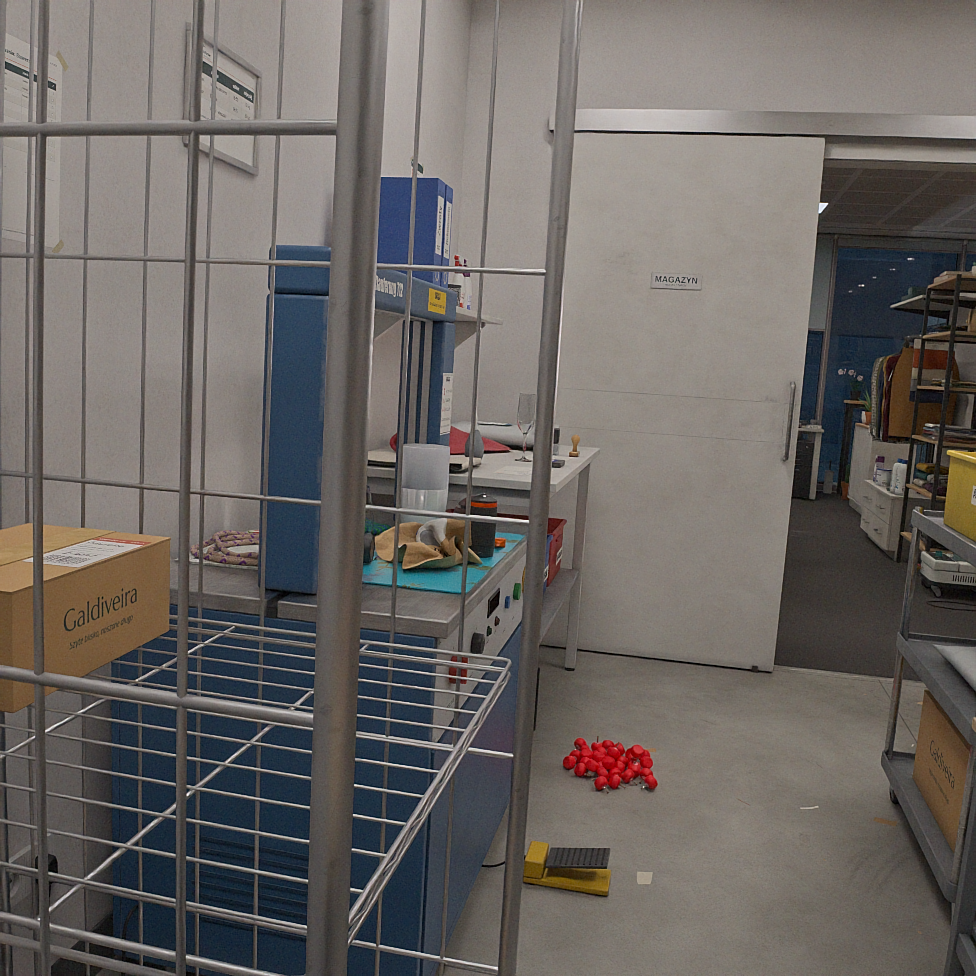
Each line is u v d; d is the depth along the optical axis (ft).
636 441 12.783
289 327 5.055
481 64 12.828
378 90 1.450
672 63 12.300
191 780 5.297
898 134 11.619
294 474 5.144
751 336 12.310
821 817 8.574
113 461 5.606
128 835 5.433
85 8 4.947
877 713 11.414
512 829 3.891
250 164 6.941
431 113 11.372
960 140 11.666
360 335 1.487
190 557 5.893
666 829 8.202
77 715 2.937
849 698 11.915
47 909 1.778
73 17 4.860
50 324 4.933
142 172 5.623
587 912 6.859
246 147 6.854
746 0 12.014
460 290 11.557
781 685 12.291
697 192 12.248
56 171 4.857
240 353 7.089
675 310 12.479
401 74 10.148
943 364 21.149
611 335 12.694
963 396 22.016
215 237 6.561
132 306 5.656
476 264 13.158
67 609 3.134
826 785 9.274
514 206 12.955
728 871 7.542
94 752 5.648
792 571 19.751
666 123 12.199
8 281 4.591
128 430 5.732
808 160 11.912
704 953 6.427
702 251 12.319
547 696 11.391
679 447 12.670
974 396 20.991
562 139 3.529
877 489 23.045
